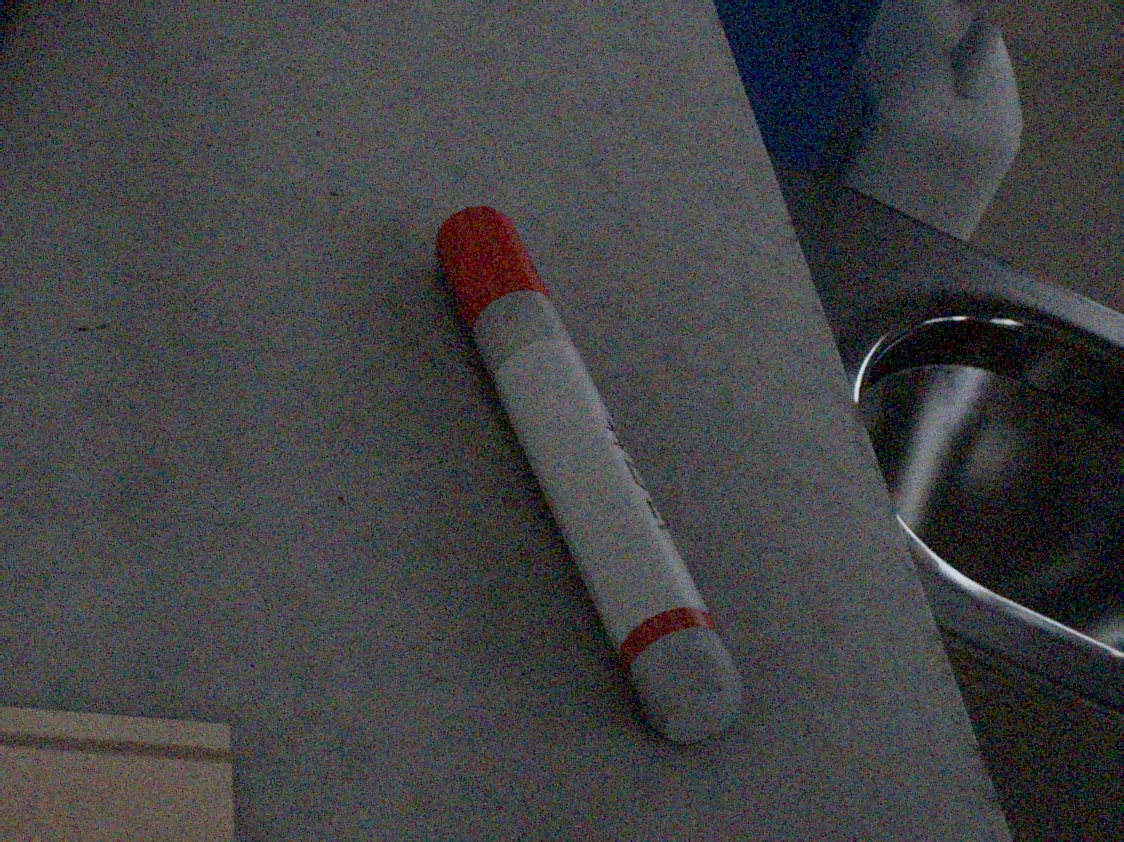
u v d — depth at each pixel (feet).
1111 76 0.531
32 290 1.252
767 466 1.344
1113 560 4.067
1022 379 4.049
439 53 1.582
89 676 1.057
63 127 1.376
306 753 1.063
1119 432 4.053
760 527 1.298
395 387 1.289
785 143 5.024
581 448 1.220
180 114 1.425
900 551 1.323
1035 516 4.110
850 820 1.144
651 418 1.343
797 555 1.290
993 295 3.997
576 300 1.410
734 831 1.113
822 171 5.434
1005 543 4.131
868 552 1.312
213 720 1.060
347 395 1.270
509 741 1.110
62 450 1.164
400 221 1.414
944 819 1.166
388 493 1.219
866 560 1.306
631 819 1.097
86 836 0.979
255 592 1.132
